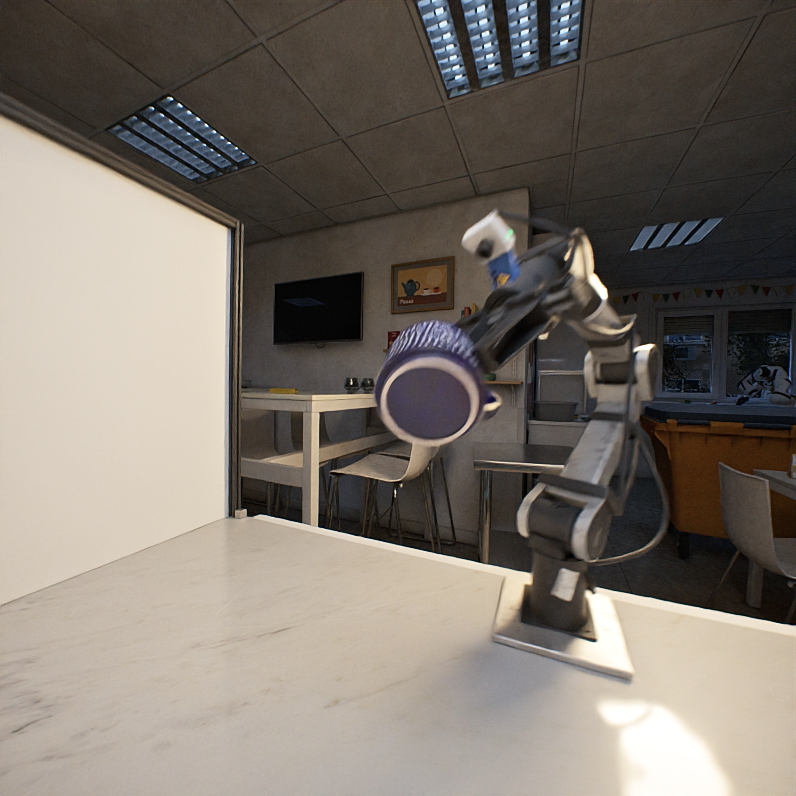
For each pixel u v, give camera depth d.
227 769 0.262
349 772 0.263
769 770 0.260
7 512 0.450
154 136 1.873
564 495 0.455
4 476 0.447
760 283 3.913
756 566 1.738
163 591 0.493
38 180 0.468
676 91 1.498
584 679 0.354
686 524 2.256
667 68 1.388
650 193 2.316
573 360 4.217
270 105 1.645
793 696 0.327
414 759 0.274
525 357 2.329
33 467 0.474
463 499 2.503
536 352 4.389
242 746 0.280
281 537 0.685
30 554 0.472
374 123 1.758
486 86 1.526
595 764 0.270
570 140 1.843
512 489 2.363
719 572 2.095
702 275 3.918
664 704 0.323
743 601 1.795
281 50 1.362
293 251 3.110
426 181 2.263
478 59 1.426
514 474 2.356
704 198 2.345
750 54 1.300
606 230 2.904
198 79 1.496
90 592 0.483
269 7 1.195
